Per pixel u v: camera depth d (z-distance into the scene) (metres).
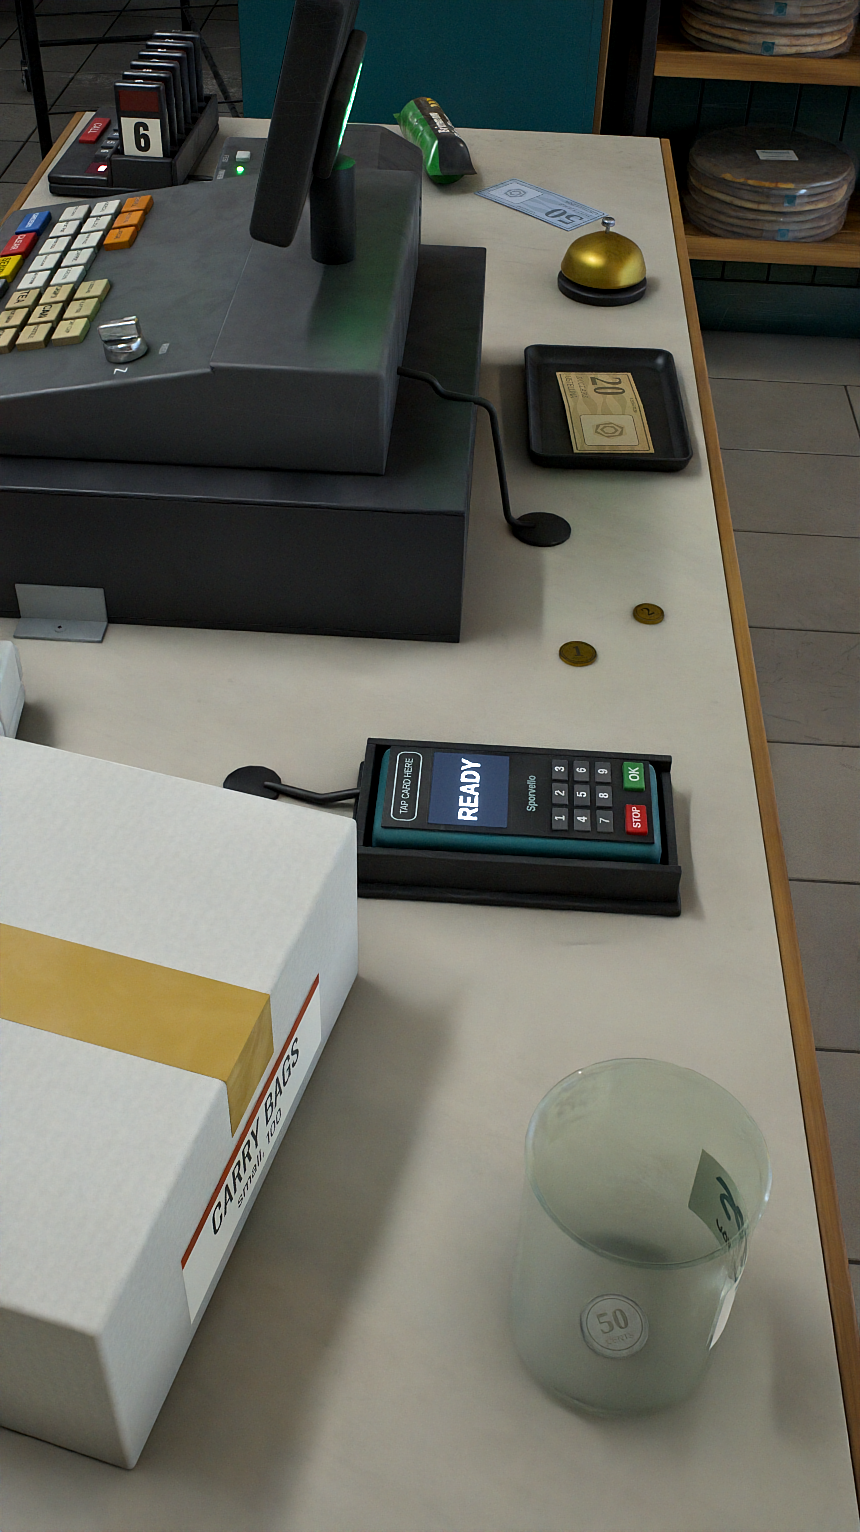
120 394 0.960
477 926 0.841
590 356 1.332
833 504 2.903
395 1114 0.747
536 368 1.321
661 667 1.018
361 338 0.973
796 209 2.911
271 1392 0.640
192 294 1.038
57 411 0.971
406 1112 0.748
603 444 1.224
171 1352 0.628
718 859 0.884
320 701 0.982
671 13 2.962
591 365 1.328
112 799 0.742
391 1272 0.683
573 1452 0.624
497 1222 0.704
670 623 1.055
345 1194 0.713
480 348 1.240
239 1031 0.638
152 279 1.070
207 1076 0.621
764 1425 0.635
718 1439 0.630
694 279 3.362
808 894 2.135
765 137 3.065
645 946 0.833
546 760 0.889
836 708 2.444
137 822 0.730
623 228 1.565
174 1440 0.624
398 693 0.990
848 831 2.232
